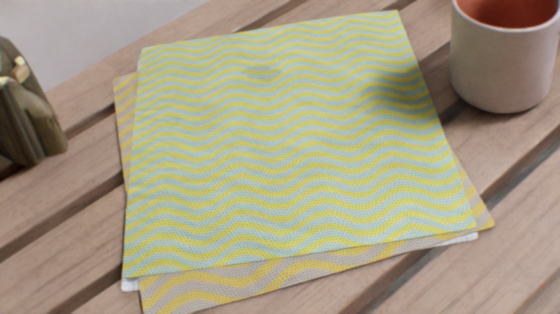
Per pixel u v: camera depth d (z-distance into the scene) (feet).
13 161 1.821
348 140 1.718
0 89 1.602
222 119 1.824
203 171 1.701
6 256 1.643
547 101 1.749
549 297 1.948
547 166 1.598
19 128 1.681
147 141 1.799
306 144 1.725
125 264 1.529
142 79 1.983
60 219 1.702
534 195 1.543
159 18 2.397
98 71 2.056
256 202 1.613
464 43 1.640
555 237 1.455
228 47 2.040
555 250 1.432
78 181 1.743
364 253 1.482
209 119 1.830
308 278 1.456
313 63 1.942
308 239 1.522
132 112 1.892
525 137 1.671
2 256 1.635
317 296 1.430
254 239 1.539
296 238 1.527
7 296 1.512
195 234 1.567
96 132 1.865
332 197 1.597
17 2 2.018
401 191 1.585
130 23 2.329
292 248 1.510
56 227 1.644
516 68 1.607
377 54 1.938
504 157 1.634
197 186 1.669
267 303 1.432
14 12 2.028
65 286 1.517
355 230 1.524
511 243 1.461
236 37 2.076
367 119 1.761
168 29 2.163
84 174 1.758
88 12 2.200
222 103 1.868
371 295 1.459
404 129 1.722
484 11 1.799
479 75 1.659
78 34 2.217
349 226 1.533
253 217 1.583
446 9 2.073
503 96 1.670
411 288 1.416
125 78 2.005
